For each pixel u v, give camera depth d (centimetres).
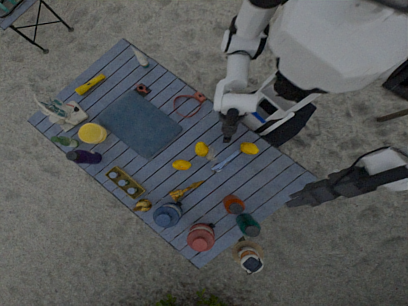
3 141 214.0
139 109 119.1
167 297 168.9
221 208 112.3
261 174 111.0
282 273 172.0
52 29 216.0
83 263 194.1
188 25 197.6
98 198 196.8
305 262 170.4
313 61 55.8
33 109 212.3
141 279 186.3
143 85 119.4
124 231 191.4
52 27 216.2
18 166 209.9
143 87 119.0
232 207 91.3
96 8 211.3
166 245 185.6
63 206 200.7
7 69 219.5
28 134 211.0
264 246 175.2
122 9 207.5
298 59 59.5
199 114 117.5
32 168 207.7
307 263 170.1
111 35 207.0
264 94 98.1
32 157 208.6
